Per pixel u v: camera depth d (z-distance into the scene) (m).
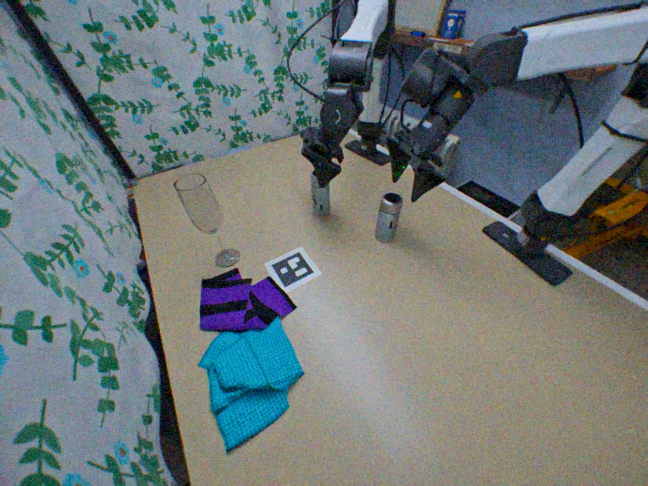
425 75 0.387
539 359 0.429
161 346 0.590
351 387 0.399
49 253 0.307
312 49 0.897
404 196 0.757
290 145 0.989
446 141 1.501
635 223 2.018
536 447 0.346
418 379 0.407
